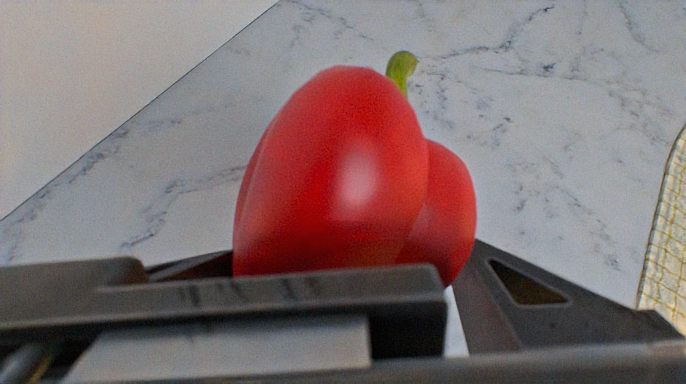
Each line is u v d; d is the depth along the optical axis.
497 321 0.069
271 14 0.373
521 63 0.382
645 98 0.382
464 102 0.358
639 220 0.330
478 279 0.078
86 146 0.298
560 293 0.070
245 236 0.074
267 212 0.066
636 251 0.319
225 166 0.311
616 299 0.302
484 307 0.075
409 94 0.355
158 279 0.064
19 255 0.270
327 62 0.359
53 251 0.274
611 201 0.335
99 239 0.280
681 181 0.345
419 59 0.371
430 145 0.076
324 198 0.060
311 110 0.061
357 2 0.390
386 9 0.391
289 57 0.357
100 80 0.267
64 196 0.289
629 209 0.333
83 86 0.259
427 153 0.074
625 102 0.377
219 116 0.327
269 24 0.368
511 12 0.407
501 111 0.358
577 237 0.319
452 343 0.278
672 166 0.350
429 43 0.380
